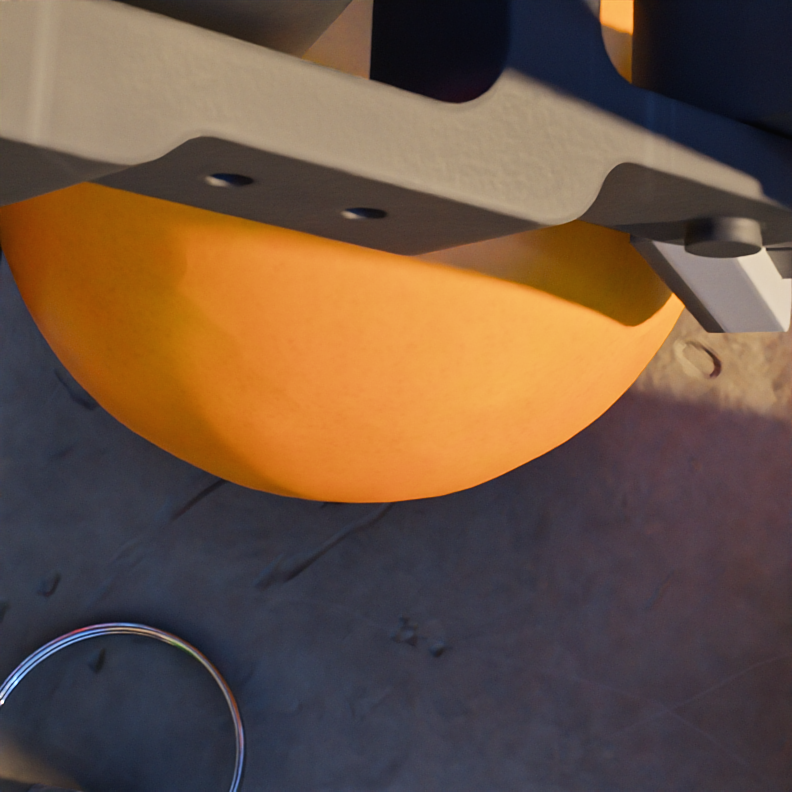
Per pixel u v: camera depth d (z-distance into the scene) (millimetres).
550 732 207
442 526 213
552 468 214
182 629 212
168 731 209
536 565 212
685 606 209
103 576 214
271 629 211
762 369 216
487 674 209
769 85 123
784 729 205
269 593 212
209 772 208
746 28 125
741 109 124
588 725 207
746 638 208
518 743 207
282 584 213
